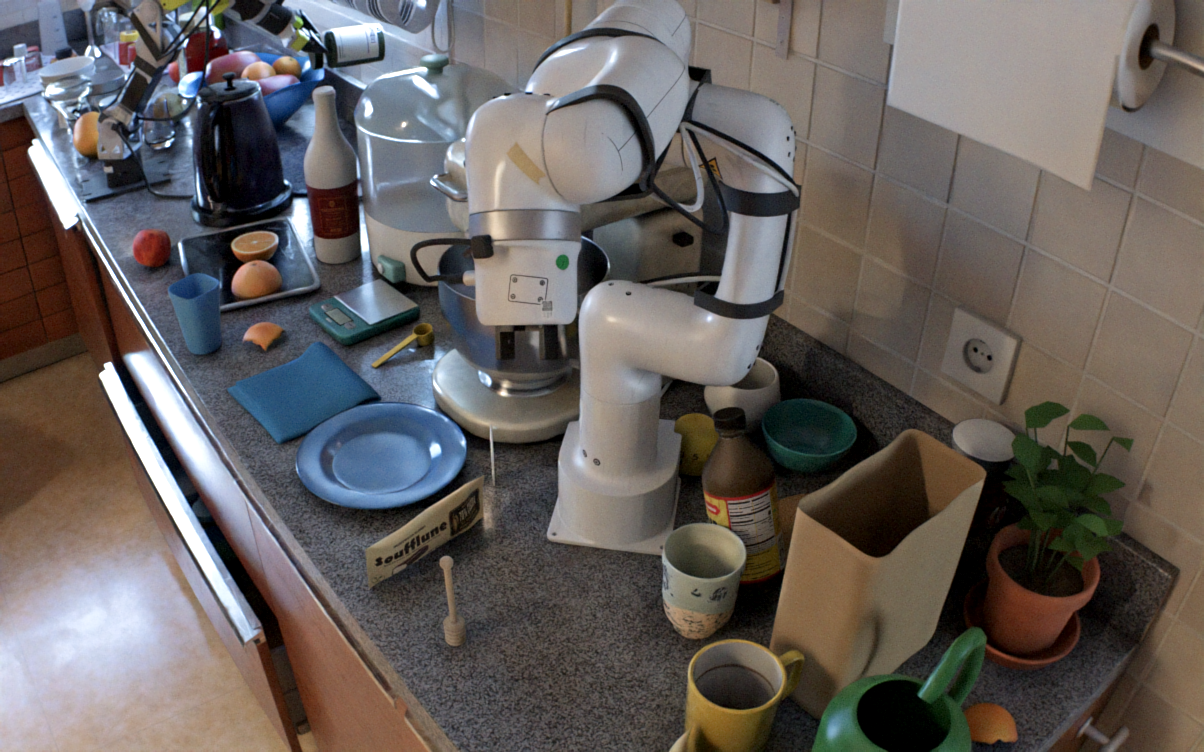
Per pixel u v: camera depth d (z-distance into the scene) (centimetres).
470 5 162.8
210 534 193.9
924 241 106.7
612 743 87.6
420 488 113.3
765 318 93.3
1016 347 100.2
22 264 261.4
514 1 152.4
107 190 183.2
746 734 81.2
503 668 94.6
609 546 108.3
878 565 77.2
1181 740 96.1
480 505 110.9
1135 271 86.6
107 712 183.6
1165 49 69.3
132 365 194.3
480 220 69.1
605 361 98.2
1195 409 85.4
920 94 85.7
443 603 101.3
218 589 156.7
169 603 210.3
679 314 94.4
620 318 95.8
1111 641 96.6
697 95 87.3
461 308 115.3
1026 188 93.7
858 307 118.1
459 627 95.4
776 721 89.8
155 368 167.7
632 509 105.5
